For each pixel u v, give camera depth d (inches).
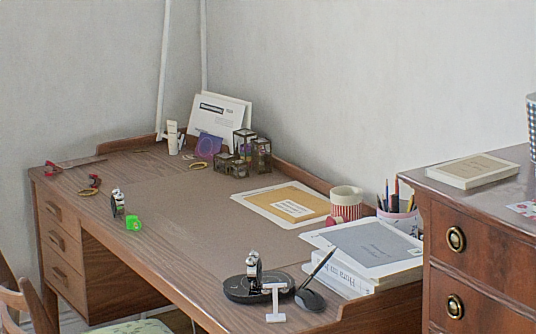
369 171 125.01
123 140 143.49
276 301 97.86
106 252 128.26
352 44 123.32
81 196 128.69
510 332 81.31
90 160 140.62
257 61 142.34
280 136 140.78
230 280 104.10
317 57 129.97
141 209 124.01
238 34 145.36
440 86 111.38
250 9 141.45
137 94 150.96
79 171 136.84
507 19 101.31
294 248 112.60
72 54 145.00
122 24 147.34
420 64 113.51
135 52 149.26
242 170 135.04
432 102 112.96
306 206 122.34
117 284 130.02
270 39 138.51
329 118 130.15
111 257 128.74
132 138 144.08
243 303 101.20
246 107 137.97
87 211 124.20
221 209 123.25
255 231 117.07
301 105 135.02
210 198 126.53
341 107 127.53
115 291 130.12
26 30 141.20
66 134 147.39
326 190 126.17
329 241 105.25
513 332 81.02
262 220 119.86
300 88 134.50
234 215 121.46
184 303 103.68
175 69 152.80
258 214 121.52
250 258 101.34
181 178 133.06
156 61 151.10
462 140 109.96
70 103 146.57
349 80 125.12
